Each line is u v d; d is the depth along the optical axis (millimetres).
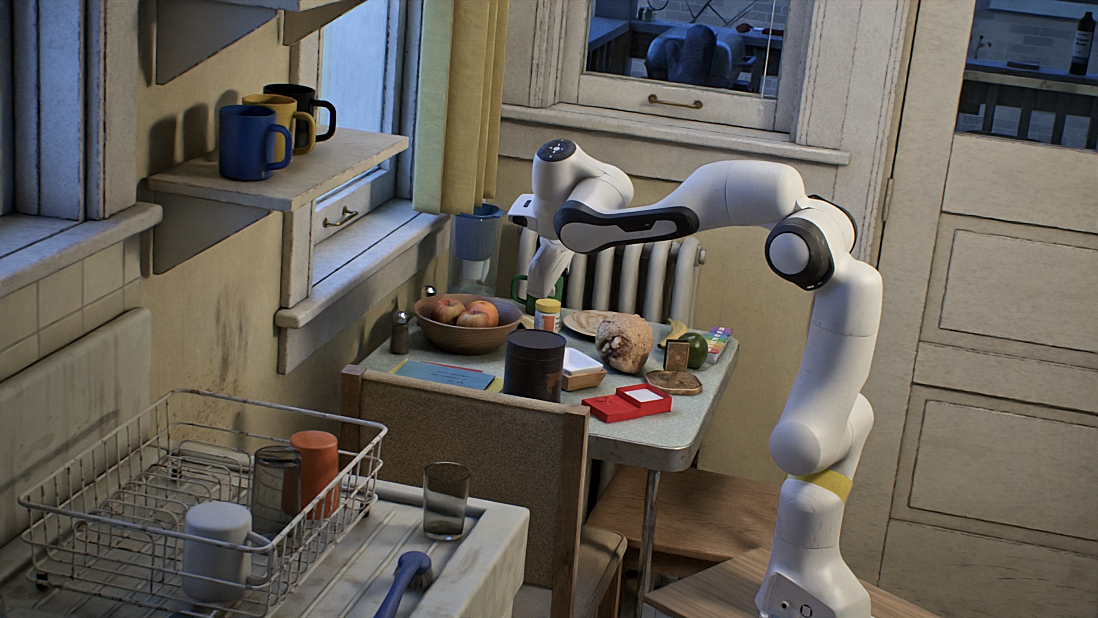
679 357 3267
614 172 2823
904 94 3712
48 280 2093
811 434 2630
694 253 3720
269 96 2470
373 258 3249
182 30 2253
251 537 1911
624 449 3001
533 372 3063
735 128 3851
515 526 2210
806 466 2639
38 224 2133
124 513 2044
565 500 2708
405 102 3663
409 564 2014
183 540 1919
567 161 2799
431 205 3478
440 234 3746
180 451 2177
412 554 2047
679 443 3002
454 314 3370
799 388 2682
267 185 2327
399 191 3726
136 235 2309
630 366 3313
